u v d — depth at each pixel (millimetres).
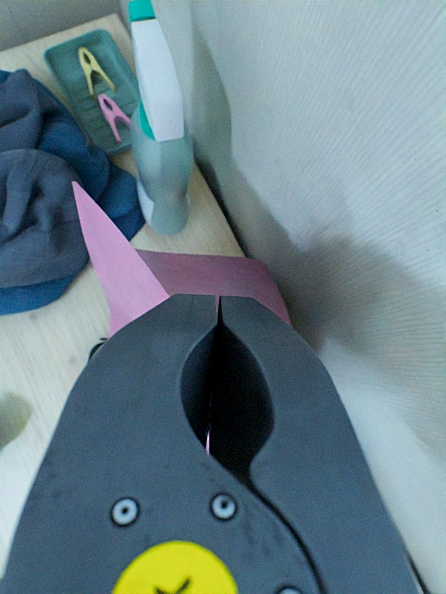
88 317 429
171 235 455
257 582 57
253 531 62
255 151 320
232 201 441
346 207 234
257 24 234
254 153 323
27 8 454
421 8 136
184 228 458
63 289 416
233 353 115
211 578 56
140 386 87
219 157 413
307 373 96
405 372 258
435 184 165
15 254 347
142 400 83
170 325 113
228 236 462
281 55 225
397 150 176
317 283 325
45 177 348
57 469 69
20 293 397
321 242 285
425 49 142
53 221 373
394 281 223
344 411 85
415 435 286
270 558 59
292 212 307
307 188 267
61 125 395
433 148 158
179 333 109
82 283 435
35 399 409
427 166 164
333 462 74
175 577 56
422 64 145
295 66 218
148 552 58
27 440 402
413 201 181
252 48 252
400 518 402
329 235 269
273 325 119
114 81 478
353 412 387
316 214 272
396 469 351
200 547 60
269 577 57
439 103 146
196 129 443
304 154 251
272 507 67
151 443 75
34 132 374
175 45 382
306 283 347
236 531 62
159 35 253
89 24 493
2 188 331
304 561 59
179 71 406
